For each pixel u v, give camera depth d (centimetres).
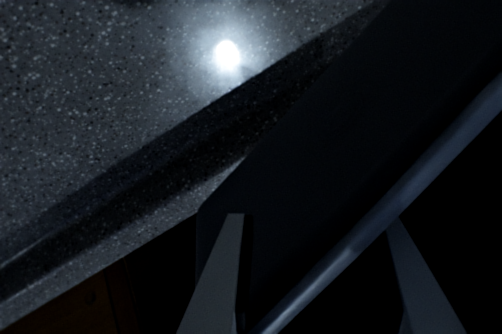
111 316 131.6
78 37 25.0
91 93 28.0
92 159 31.9
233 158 32.4
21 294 35.2
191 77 29.8
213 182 33.2
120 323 129.5
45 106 27.5
